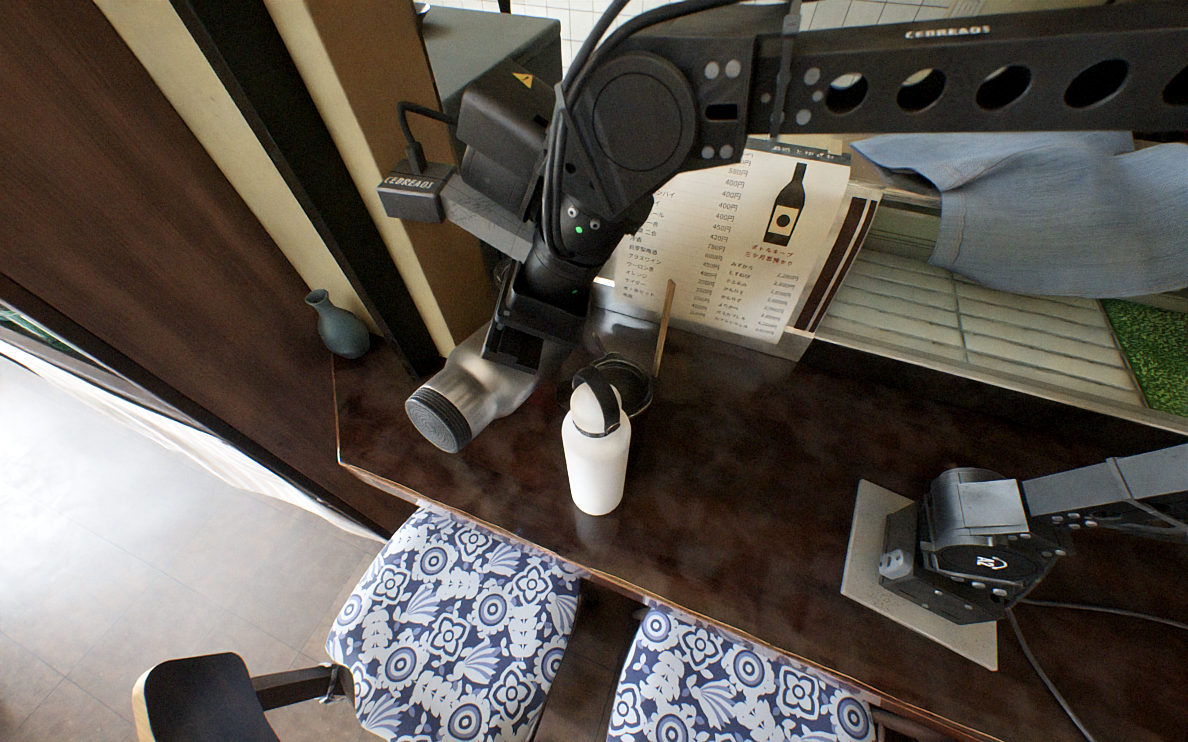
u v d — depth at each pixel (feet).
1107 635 1.580
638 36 0.575
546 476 1.975
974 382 2.031
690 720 2.156
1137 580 1.690
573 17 5.611
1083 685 1.492
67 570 4.615
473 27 2.487
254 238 2.029
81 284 1.523
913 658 1.544
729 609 1.643
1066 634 1.583
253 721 1.747
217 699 1.695
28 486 5.194
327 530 4.843
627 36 0.570
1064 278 1.652
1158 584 1.680
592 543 1.794
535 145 0.767
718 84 0.587
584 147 0.658
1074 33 0.478
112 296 1.611
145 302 1.710
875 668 1.527
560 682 3.984
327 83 1.275
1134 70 0.479
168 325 1.806
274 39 1.194
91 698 3.947
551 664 2.324
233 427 2.209
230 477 4.521
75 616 4.350
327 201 1.489
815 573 1.716
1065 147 1.569
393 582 2.552
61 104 1.362
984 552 1.225
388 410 2.199
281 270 2.199
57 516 4.970
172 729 1.480
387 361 2.394
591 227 0.857
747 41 0.539
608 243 0.918
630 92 0.597
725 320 2.303
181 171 1.697
